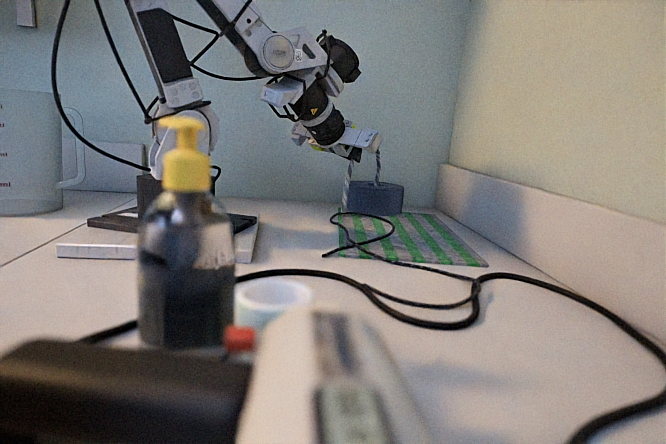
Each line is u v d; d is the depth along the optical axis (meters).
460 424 0.248
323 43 0.608
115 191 0.850
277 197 0.908
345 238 0.619
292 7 0.826
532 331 0.375
